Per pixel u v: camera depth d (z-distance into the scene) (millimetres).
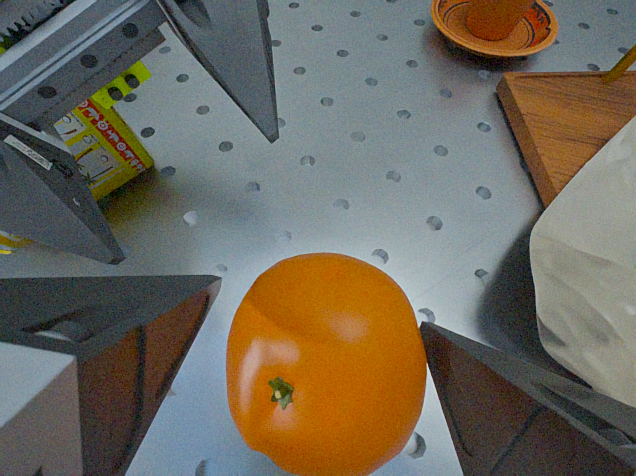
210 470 171
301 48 312
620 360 126
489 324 195
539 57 310
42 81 111
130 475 160
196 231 221
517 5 274
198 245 217
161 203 231
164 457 163
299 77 293
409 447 176
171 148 254
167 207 230
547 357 187
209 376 180
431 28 329
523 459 55
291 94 283
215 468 171
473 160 252
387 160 251
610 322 128
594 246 197
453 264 212
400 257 214
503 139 262
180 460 163
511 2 272
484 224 226
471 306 200
